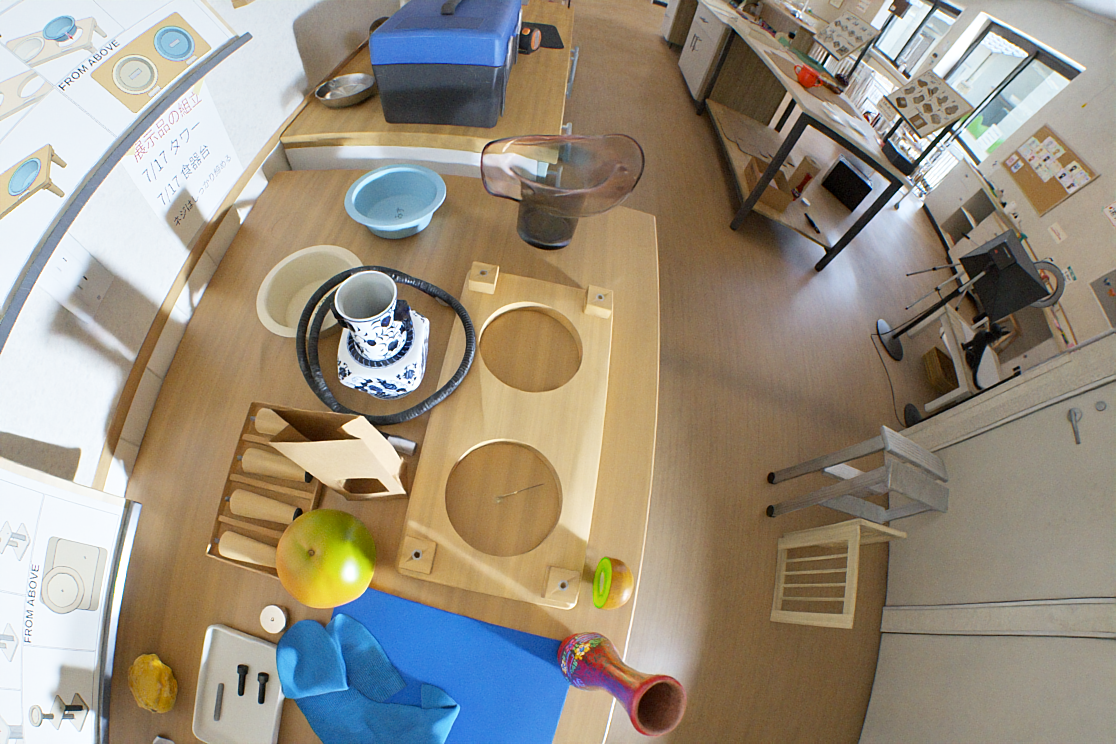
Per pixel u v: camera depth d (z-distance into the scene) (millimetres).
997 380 943
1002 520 552
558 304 484
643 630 1165
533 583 415
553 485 454
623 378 481
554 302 485
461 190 556
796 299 1426
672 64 1981
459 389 462
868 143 718
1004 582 503
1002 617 479
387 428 473
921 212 1774
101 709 297
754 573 1186
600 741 392
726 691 1106
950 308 1036
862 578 1155
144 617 429
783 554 1162
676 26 1820
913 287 1501
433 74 433
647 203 1534
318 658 405
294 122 558
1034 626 339
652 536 1226
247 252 543
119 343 403
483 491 455
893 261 1542
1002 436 566
